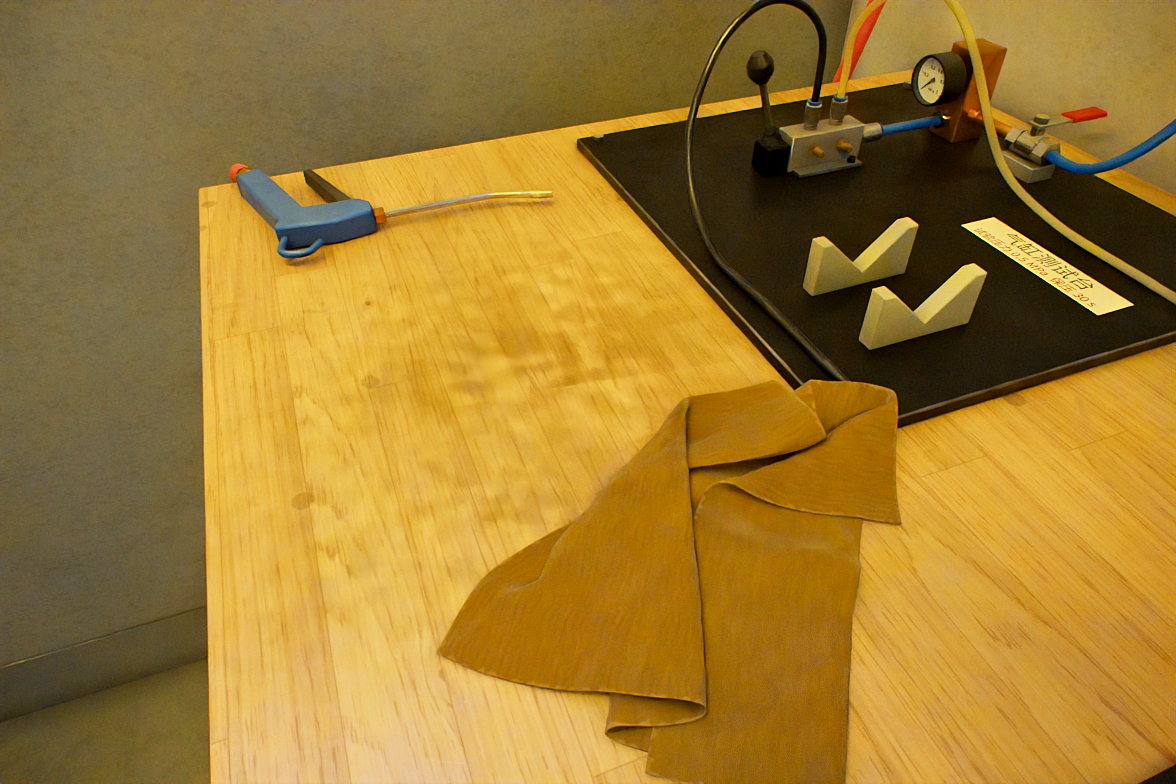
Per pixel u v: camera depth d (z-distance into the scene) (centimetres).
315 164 82.6
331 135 81.3
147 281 83.7
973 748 29.4
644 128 70.7
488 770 29.0
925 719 30.2
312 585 35.3
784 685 31.0
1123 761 28.9
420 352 48.1
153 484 99.8
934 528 37.3
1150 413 43.0
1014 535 36.9
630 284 53.4
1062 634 32.9
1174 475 39.6
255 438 42.6
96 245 79.7
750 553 34.9
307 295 53.0
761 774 28.5
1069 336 46.7
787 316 48.7
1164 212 57.8
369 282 54.1
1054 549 36.2
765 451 39.0
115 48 70.0
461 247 57.4
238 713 30.8
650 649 31.4
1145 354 46.9
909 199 59.9
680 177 63.3
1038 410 43.3
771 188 61.6
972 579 35.0
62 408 89.1
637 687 30.2
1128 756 29.1
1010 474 39.8
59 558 101.6
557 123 89.5
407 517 38.2
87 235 78.8
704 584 34.6
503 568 35.6
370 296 52.8
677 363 46.9
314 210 57.8
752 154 66.3
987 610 33.8
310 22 74.3
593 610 33.3
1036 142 60.5
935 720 30.2
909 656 32.3
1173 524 37.2
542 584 33.5
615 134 69.8
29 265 78.5
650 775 28.8
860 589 34.7
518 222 60.1
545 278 54.1
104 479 96.8
